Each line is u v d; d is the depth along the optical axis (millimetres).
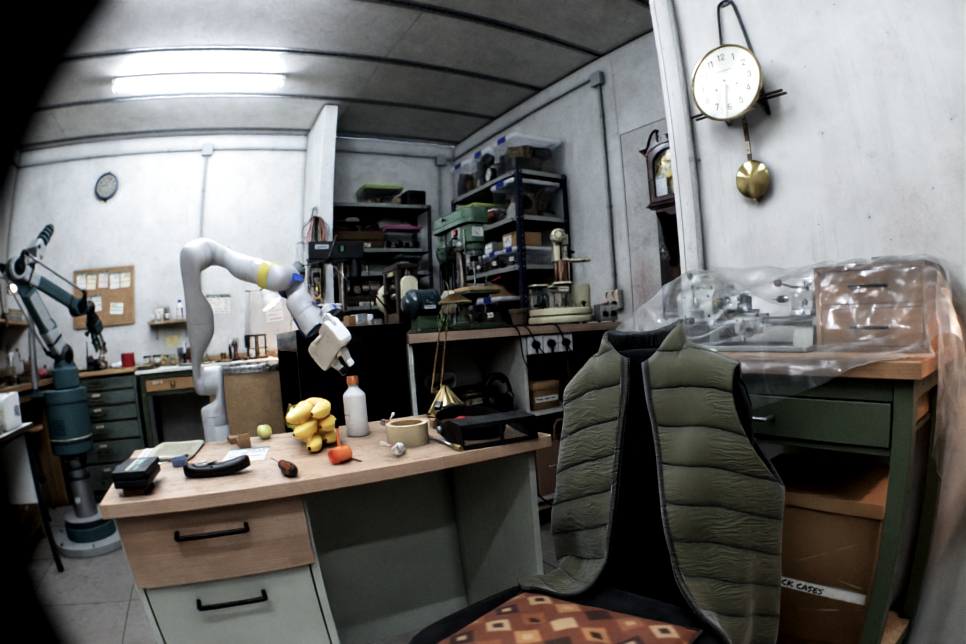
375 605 1387
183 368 2715
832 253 1259
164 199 3053
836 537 961
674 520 852
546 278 3663
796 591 1033
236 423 2201
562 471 1066
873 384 815
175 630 687
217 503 734
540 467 2493
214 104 2773
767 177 1358
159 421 3048
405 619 1445
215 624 745
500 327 2343
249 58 2338
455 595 1557
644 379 945
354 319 1964
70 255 2547
